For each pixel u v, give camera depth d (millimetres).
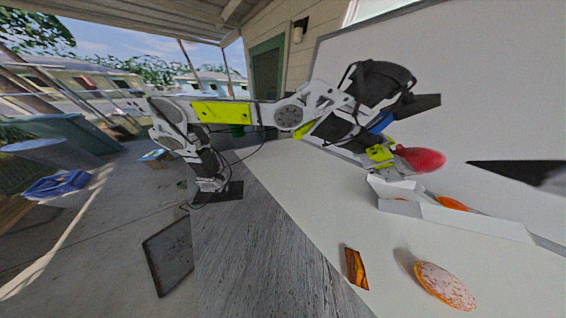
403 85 128
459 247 331
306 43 1085
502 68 297
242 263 291
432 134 440
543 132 294
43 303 663
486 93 327
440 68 365
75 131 1708
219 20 1422
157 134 190
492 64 304
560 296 254
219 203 441
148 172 1690
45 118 1501
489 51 300
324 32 942
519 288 264
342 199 469
